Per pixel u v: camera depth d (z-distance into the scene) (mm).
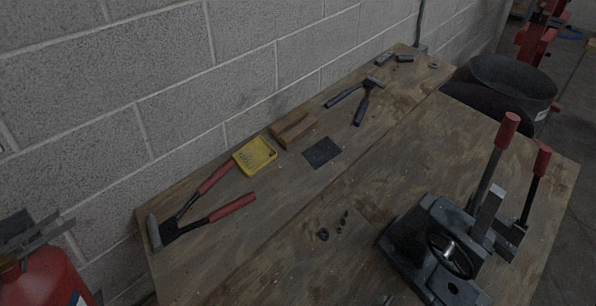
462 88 1874
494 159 667
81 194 630
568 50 3323
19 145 527
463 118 1415
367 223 1010
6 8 452
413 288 845
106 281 752
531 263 898
